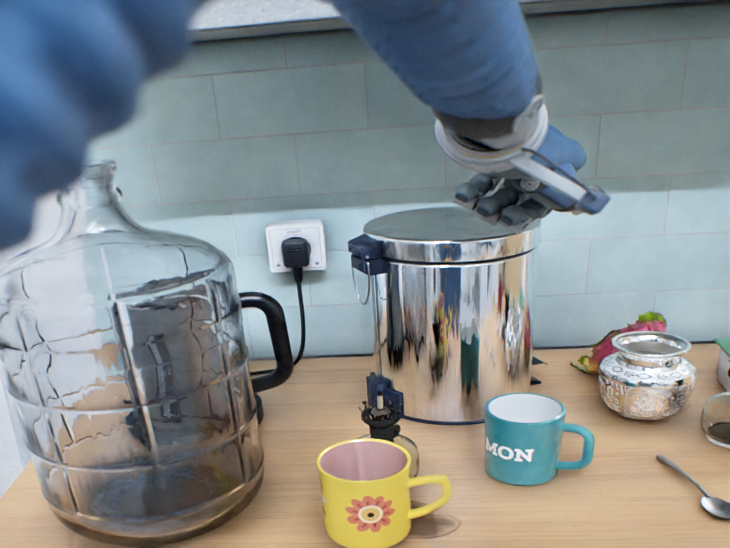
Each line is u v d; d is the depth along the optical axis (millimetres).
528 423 788
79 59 172
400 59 419
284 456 940
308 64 1010
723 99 987
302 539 776
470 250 856
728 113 995
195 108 1052
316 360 1223
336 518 738
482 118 552
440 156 1058
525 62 484
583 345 1189
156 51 196
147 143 1083
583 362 1076
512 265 882
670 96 991
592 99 1002
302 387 1129
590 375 1087
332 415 1034
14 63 161
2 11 157
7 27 160
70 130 180
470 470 874
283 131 1059
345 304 1187
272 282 1178
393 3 330
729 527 734
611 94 997
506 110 528
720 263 1102
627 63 975
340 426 1002
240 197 1113
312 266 1118
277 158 1079
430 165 1066
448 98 485
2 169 173
